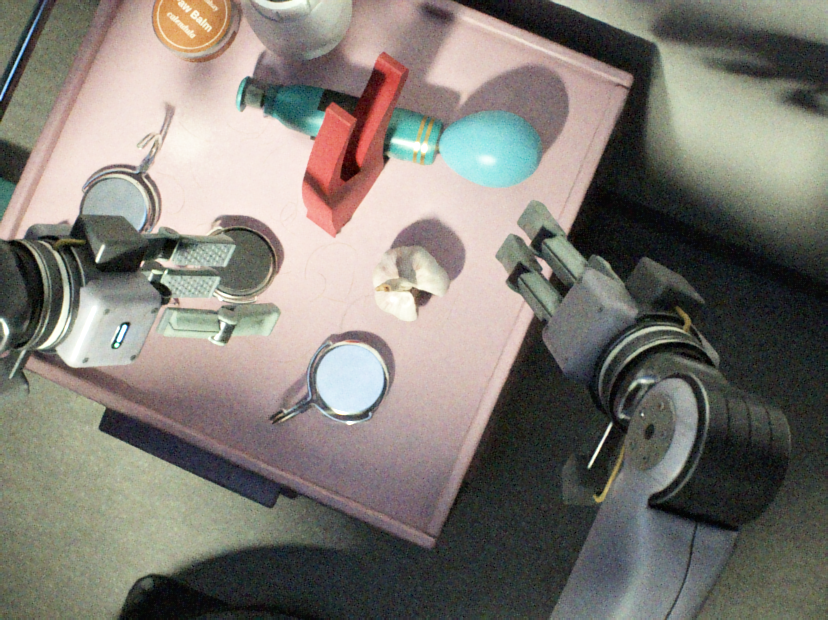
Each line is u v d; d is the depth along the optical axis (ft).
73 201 3.608
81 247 2.562
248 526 6.215
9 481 6.301
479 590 6.129
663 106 4.173
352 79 3.584
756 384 6.118
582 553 2.285
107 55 3.632
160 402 3.553
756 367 6.123
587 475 2.573
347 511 3.443
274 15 3.201
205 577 6.210
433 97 3.567
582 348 2.440
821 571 6.037
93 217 2.601
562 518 6.129
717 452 2.118
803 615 6.028
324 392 3.483
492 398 3.441
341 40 3.594
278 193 3.574
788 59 3.254
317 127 3.473
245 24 3.613
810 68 3.246
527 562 6.125
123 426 3.641
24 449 6.307
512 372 5.839
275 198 3.573
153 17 3.535
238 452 3.476
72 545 6.260
